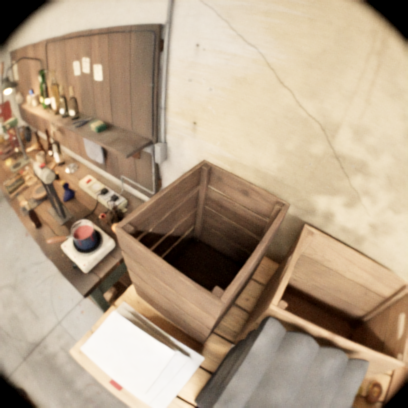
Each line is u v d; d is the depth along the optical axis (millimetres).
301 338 392
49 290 1648
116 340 533
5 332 1247
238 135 768
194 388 599
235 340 720
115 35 694
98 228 1080
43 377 1111
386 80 392
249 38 532
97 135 955
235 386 329
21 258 1786
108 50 762
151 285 613
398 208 565
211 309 466
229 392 318
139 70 758
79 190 1333
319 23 400
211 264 928
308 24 419
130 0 591
